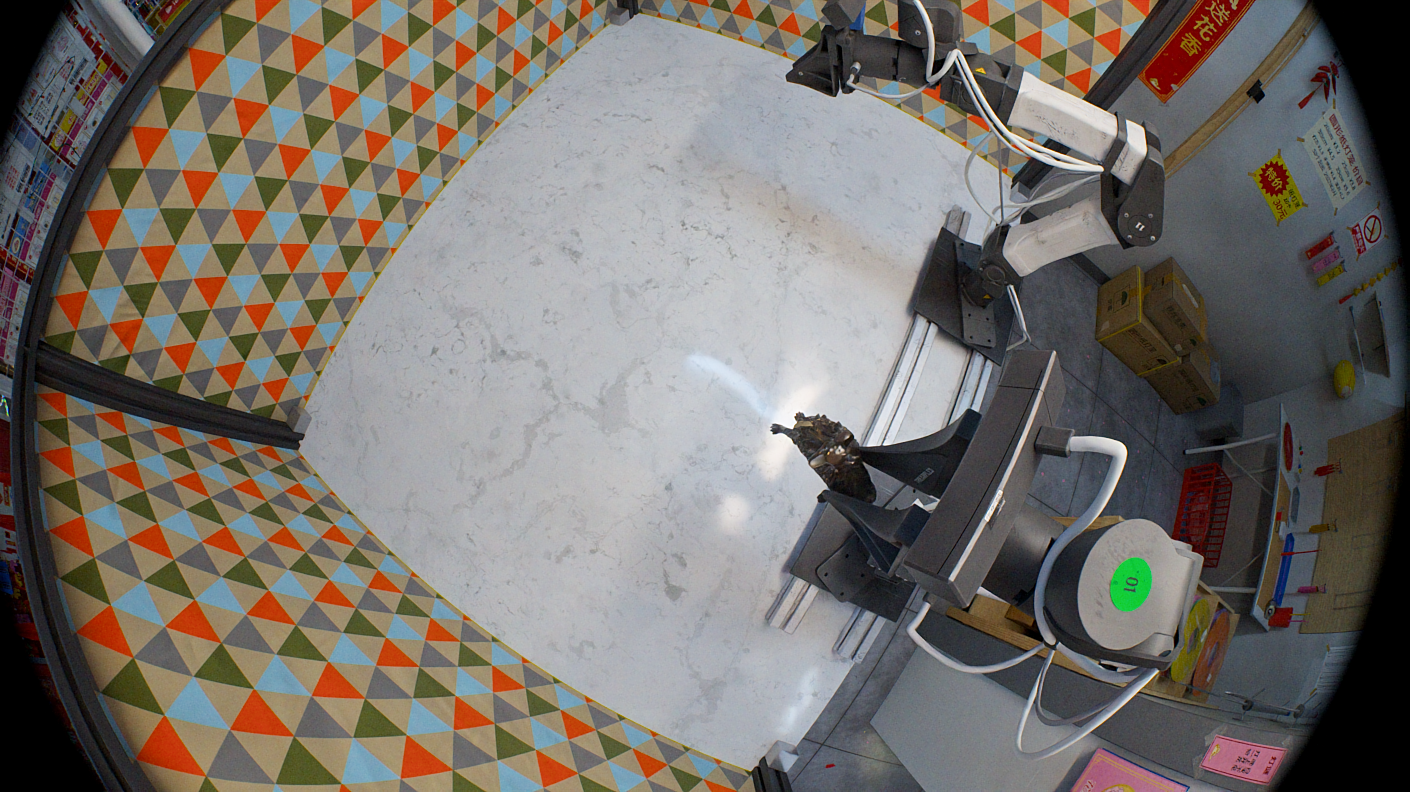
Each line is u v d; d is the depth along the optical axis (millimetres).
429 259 759
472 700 412
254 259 458
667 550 635
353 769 197
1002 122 370
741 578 623
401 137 626
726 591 618
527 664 573
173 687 103
